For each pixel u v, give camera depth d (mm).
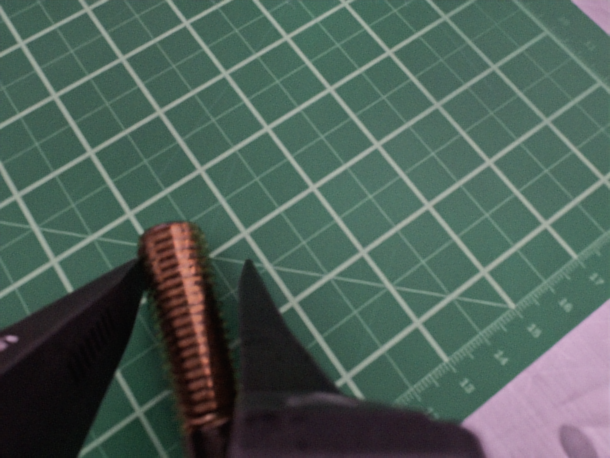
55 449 91
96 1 161
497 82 152
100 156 143
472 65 154
